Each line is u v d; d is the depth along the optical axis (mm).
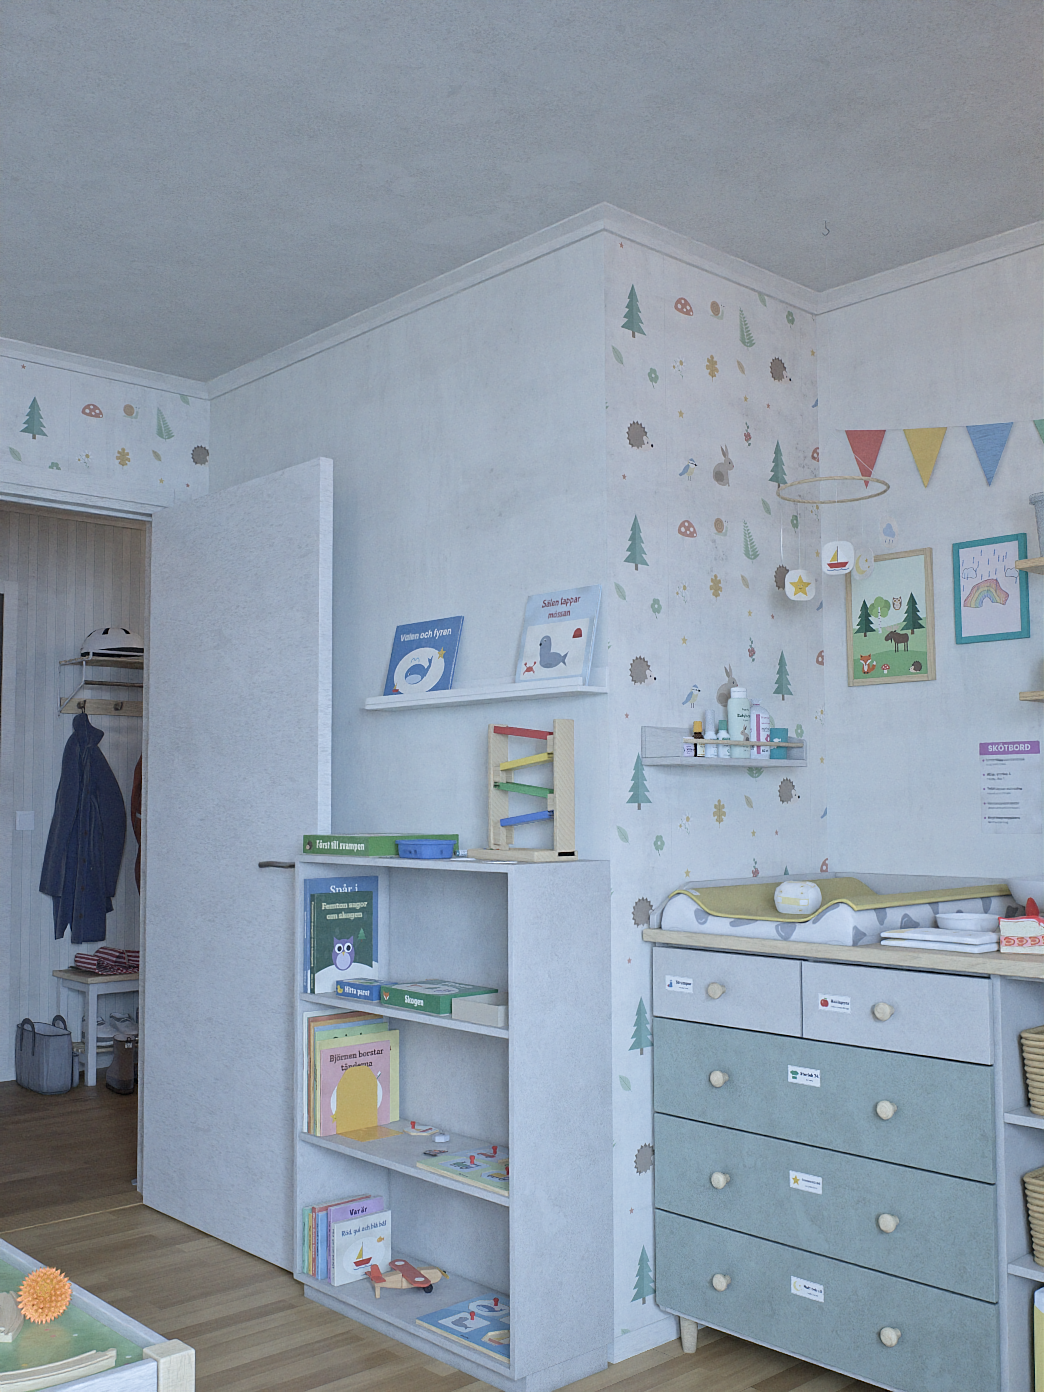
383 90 2485
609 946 2872
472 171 2811
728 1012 2773
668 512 3104
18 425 3852
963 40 2321
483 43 2331
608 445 2981
